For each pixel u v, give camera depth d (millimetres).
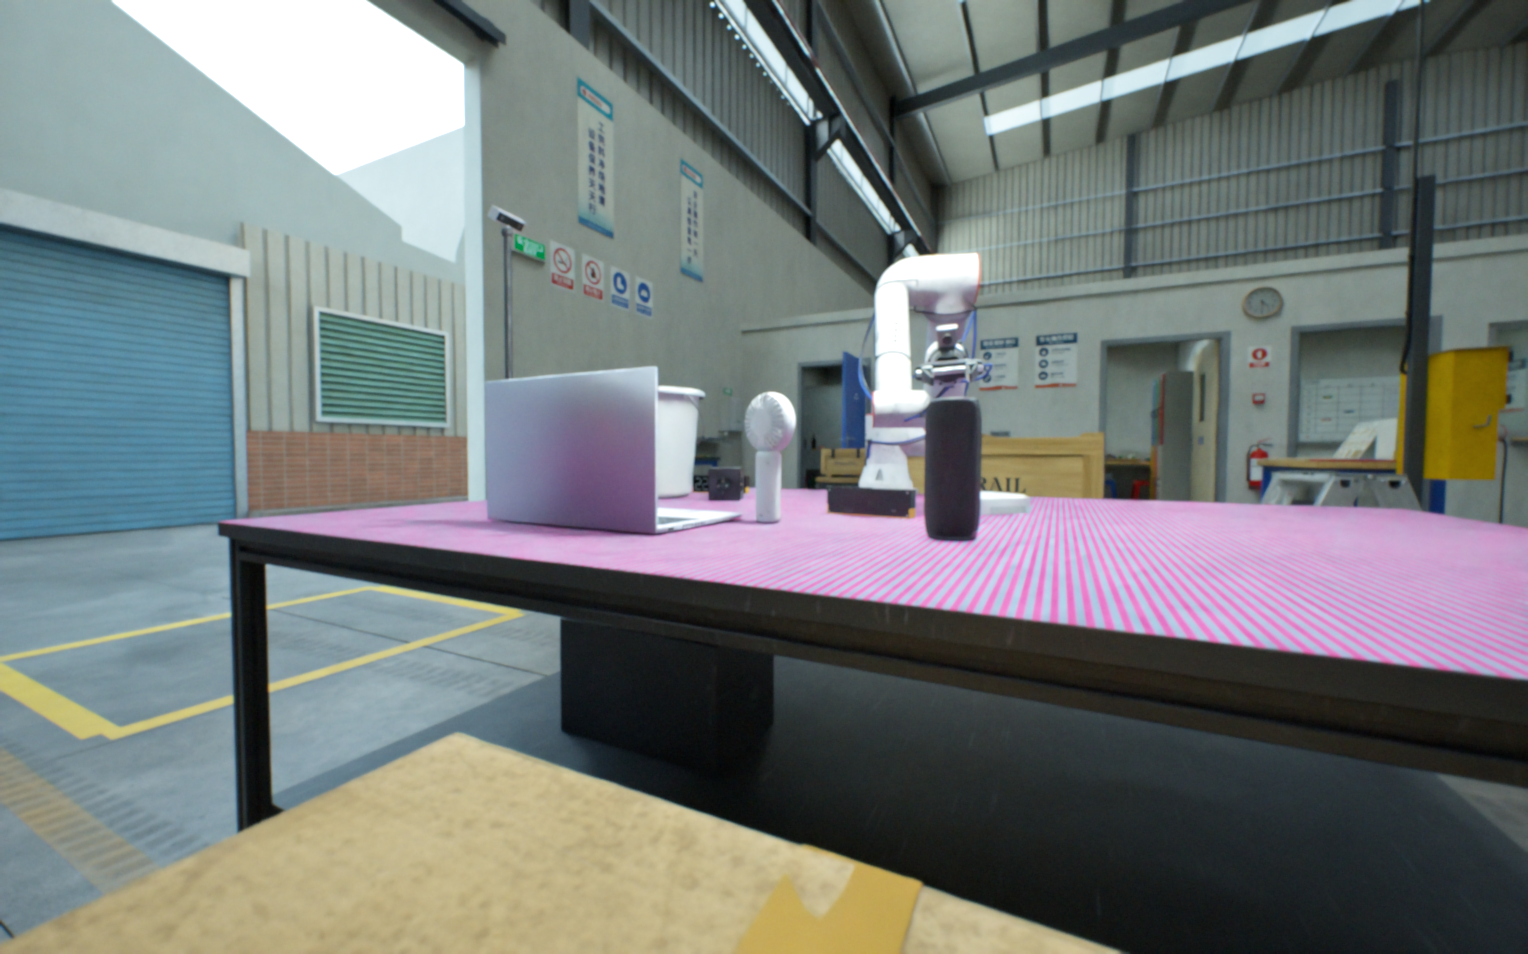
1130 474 9389
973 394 7045
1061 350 6600
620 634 1197
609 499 852
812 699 1451
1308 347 8362
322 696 2013
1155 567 599
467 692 2050
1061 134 18465
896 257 16239
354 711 1897
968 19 13385
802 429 8120
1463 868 863
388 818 261
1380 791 1061
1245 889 820
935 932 199
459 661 2355
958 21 13426
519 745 1218
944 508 777
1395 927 755
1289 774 1116
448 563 701
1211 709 376
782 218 10072
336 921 203
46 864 1190
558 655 2428
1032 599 465
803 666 1676
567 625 1264
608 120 5885
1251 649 354
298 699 1988
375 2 4027
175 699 1985
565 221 5412
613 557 647
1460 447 2877
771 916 205
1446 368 2931
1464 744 327
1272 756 1183
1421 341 3083
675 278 6979
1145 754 1189
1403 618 414
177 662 2334
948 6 12963
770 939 195
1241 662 357
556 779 293
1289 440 5726
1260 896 807
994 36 13980
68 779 1499
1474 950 720
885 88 15631
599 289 5823
